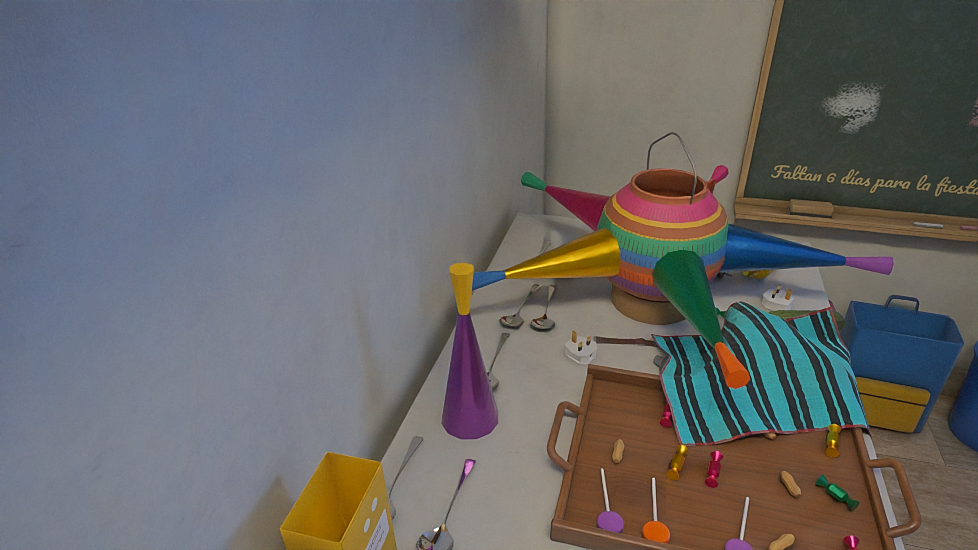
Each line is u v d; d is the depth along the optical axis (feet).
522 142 5.241
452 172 3.586
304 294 2.198
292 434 2.239
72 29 1.228
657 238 3.317
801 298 3.906
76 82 1.252
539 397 3.205
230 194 1.750
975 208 5.421
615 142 6.046
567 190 4.196
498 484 2.742
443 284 3.686
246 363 1.921
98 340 1.382
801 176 5.696
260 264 1.927
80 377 1.349
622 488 2.667
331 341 2.435
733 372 2.623
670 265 3.267
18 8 1.122
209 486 1.822
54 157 1.227
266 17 1.803
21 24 1.131
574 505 2.600
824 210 5.605
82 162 1.288
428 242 3.349
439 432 3.015
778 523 2.501
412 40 2.814
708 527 2.494
